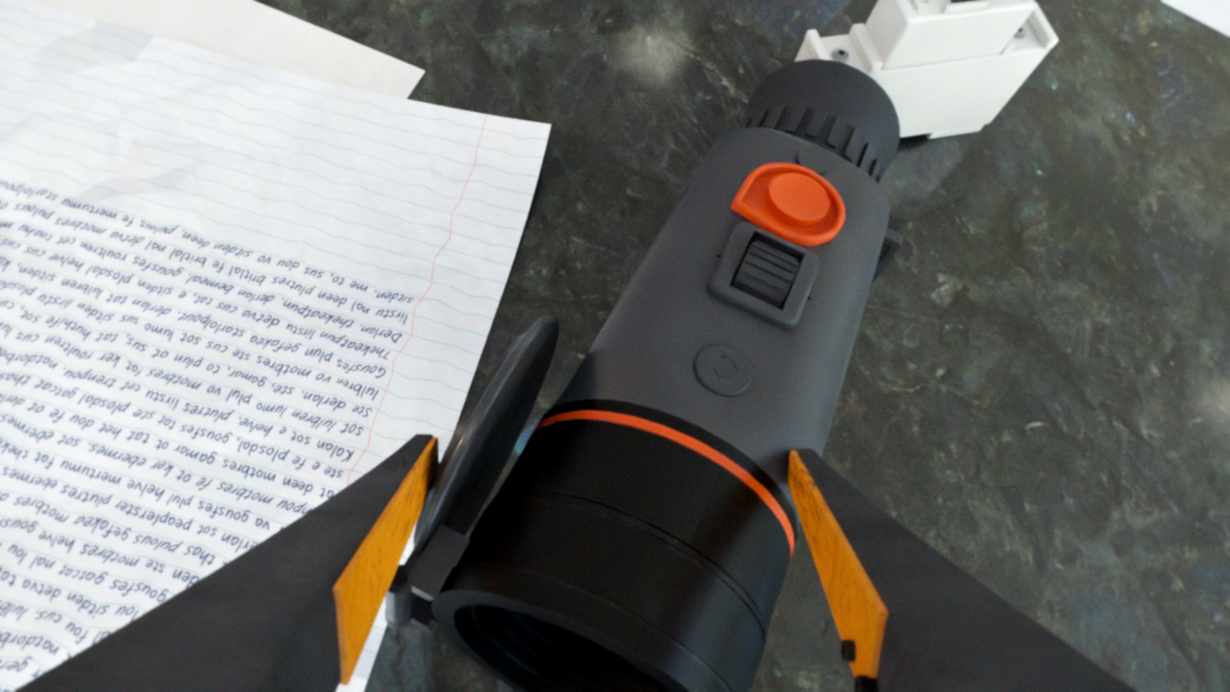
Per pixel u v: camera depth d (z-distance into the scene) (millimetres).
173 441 245
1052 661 102
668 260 202
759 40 332
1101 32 353
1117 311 298
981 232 305
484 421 167
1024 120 329
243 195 280
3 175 274
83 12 304
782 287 193
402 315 269
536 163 287
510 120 291
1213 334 298
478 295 275
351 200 283
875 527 138
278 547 126
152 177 279
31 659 219
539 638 199
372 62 308
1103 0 361
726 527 164
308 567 120
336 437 251
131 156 281
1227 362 294
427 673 229
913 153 317
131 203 274
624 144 305
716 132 311
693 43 327
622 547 155
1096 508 267
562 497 164
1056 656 103
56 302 258
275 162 286
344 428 253
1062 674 99
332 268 273
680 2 335
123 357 254
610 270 284
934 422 273
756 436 175
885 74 274
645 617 149
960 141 321
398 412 256
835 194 218
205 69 299
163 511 238
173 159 282
